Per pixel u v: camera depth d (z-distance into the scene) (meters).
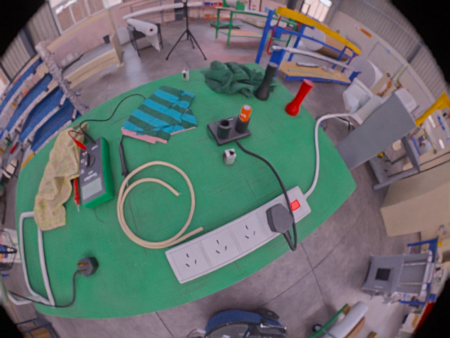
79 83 1.610
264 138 0.320
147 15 2.611
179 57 1.798
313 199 0.279
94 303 0.162
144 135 0.291
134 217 0.240
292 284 0.879
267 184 0.282
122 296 0.183
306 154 0.317
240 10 1.364
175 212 0.251
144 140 0.296
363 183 1.259
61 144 0.249
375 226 1.076
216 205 0.261
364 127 0.251
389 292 0.421
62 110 0.740
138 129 0.285
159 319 0.718
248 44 2.236
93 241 0.212
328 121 1.533
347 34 3.518
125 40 2.168
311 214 0.267
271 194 0.275
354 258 0.948
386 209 1.048
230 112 0.339
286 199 0.237
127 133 0.290
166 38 2.235
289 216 0.209
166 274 0.212
